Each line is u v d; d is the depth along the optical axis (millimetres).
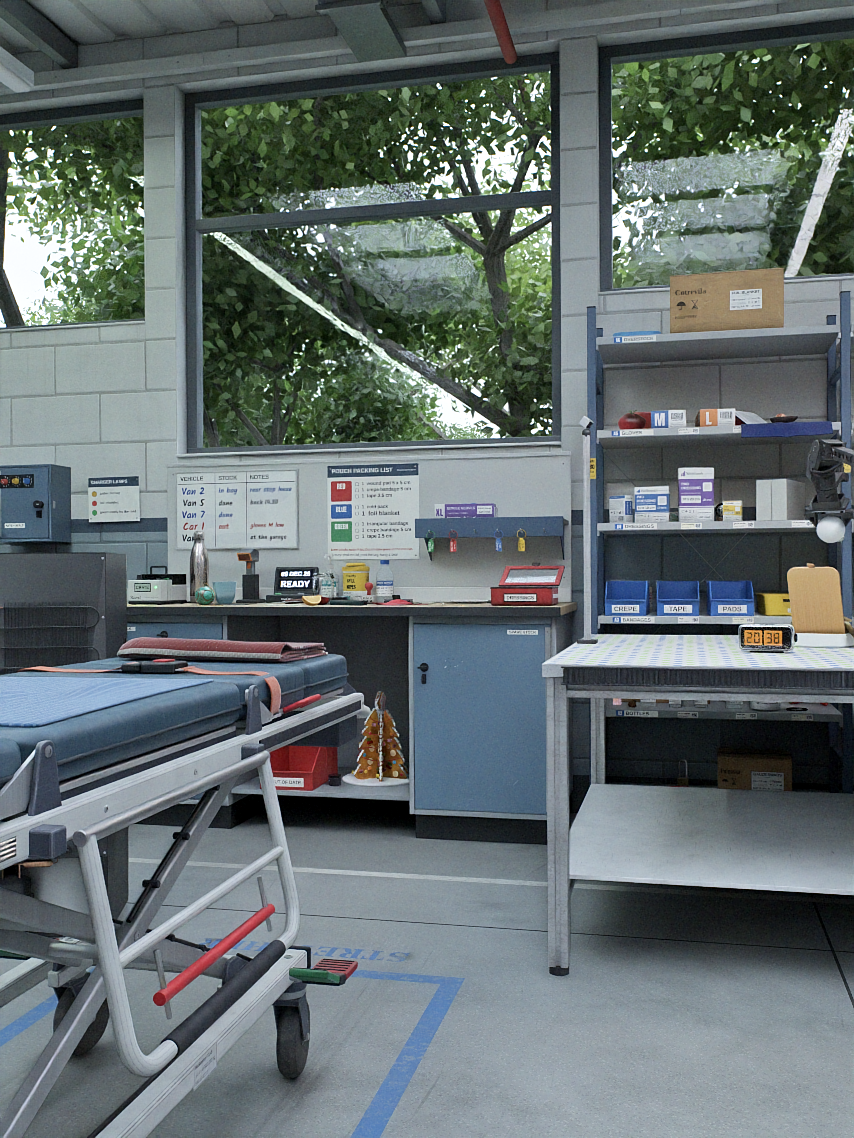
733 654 2950
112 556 3092
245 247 9972
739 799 3601
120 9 4670
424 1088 2101
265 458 4792
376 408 13404
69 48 4915
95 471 4977
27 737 1287
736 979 2653
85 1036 2250
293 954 2141
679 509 4025
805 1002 2509
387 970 2727
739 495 4342
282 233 9927
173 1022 2418
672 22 4392
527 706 3935
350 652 4672
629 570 4439
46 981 2666
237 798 4284
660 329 4410
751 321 3951
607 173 4552
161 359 4901
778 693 2569
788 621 3892
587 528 3441
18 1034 2360
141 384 4924
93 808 1348
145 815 1370
